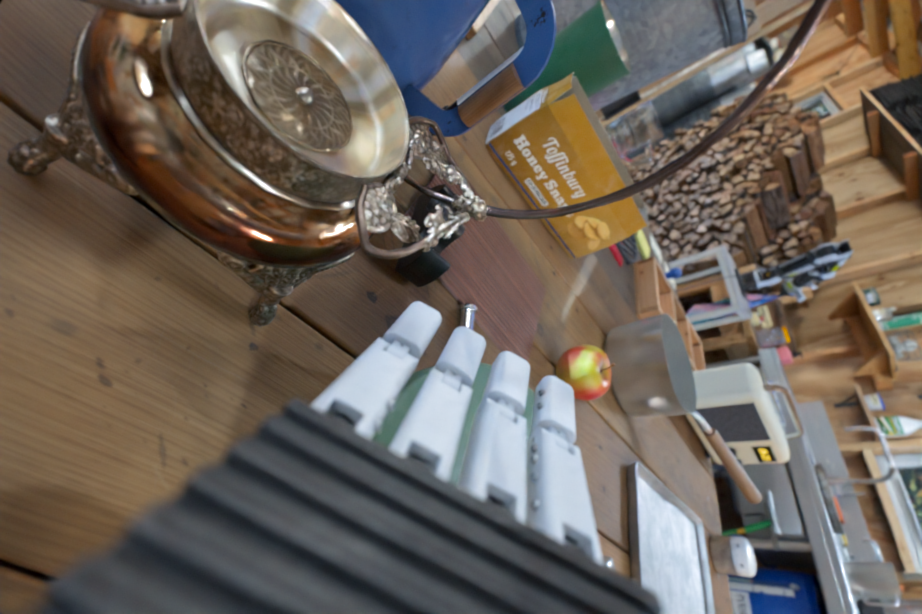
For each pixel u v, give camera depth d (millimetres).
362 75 191
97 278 165
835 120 3637
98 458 151
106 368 160
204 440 179
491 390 134
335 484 56
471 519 64
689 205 3075
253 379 202
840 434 2270
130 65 128
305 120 162
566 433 134
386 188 168
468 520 61
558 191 490
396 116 190
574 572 65
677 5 606
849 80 3881
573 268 576
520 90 259
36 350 146
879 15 3496
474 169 432
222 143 137
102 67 126
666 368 505
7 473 133
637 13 629
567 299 530
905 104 2924
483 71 592
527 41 246
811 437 2254
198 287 194
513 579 57
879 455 2100
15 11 165
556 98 410
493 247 411
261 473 51
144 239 182
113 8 108
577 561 66
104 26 129
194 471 173
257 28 157
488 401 126
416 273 289
